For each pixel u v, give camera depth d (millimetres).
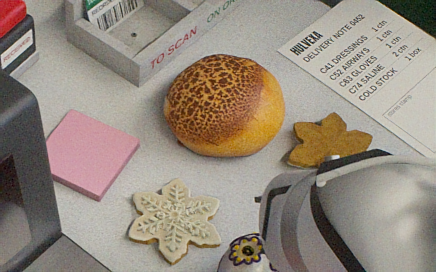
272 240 577
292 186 544
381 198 454
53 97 881
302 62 895
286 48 907
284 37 918
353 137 826
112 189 817
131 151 828
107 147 831
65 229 795
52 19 941
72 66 903
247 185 815
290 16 935
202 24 904
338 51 903
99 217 801
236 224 792
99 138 837
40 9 951
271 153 834
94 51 897
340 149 818
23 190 670
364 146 819
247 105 787
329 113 860
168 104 821
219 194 811
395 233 449
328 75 885
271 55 904
